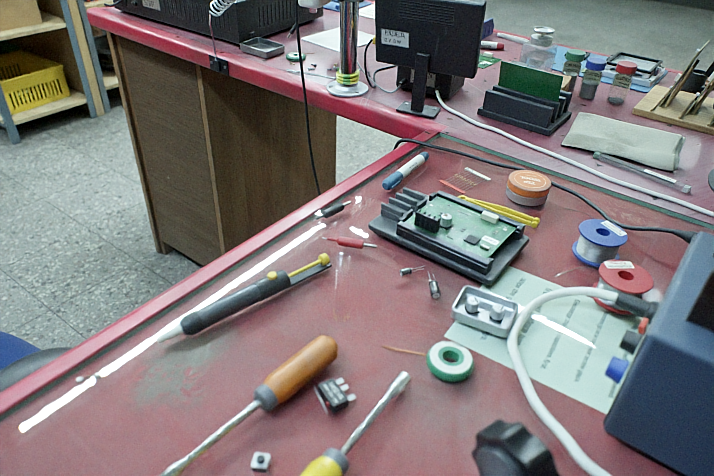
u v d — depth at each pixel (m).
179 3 1.274
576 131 0.929
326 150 1.874
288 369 0.486
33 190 2.204
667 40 4.157
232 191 1.585
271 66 1.154
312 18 1.405
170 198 1.711
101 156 2.443
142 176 1.735
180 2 1.271
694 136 0.957
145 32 1.316
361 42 1.294
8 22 2.347
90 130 2.637
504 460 0.388
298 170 1.793
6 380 0.573
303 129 1.732
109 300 1.725
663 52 3.925
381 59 0.975
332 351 0.509
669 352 0.401
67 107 2.621
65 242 1.948
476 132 0.939
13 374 0.580
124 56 1.507
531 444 0.390
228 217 1.613
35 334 1.603
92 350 0.527
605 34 4.232
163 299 0.585
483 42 1.291
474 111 1.009
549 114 0.919
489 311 0.587
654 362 0.412
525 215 0.727
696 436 0.419
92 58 2.627
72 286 1.769
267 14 1.267
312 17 1.403
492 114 0.979
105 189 2.231
